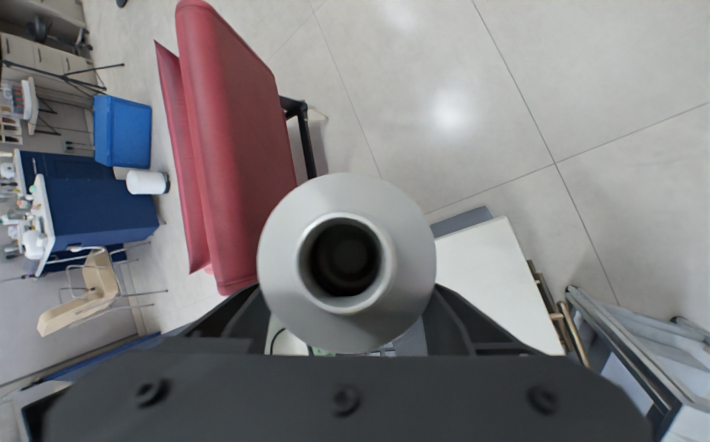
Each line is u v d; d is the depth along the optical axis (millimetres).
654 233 701
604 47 718
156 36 2057
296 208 103
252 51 803
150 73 2160
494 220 279
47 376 1788
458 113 947
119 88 2540
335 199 100
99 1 2681
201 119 589
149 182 1989
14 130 2347
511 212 889
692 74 628
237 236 598
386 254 66
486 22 869
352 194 101
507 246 273
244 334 91
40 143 2539
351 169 1209
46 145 2576
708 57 608
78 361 2227
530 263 570
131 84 2380
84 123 2945
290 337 463
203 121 588
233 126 634
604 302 700
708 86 615
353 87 1163
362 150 1170
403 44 1027
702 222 646
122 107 2013
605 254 765
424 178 1037
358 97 1155
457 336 82
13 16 2562
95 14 2769
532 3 796
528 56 818
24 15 2598
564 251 819
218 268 590
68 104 2868
